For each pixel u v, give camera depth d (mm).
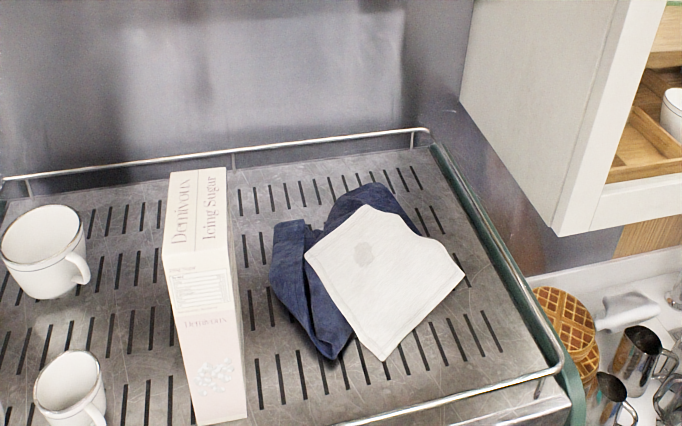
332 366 556
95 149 768
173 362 548
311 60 788
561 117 623
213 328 432
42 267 550
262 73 778
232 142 825
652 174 716
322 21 761
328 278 601
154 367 542
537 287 1211
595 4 544
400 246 630
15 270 549
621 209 662
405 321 602
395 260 624
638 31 518
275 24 744
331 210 722
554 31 619
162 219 707
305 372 549
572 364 561
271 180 781
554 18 616
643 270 1331
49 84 700
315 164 815
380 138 898
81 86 714
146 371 538
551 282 1243
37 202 718
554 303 1177
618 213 665
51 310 586
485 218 682
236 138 823
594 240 1219
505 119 754
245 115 807
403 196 770
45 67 687
